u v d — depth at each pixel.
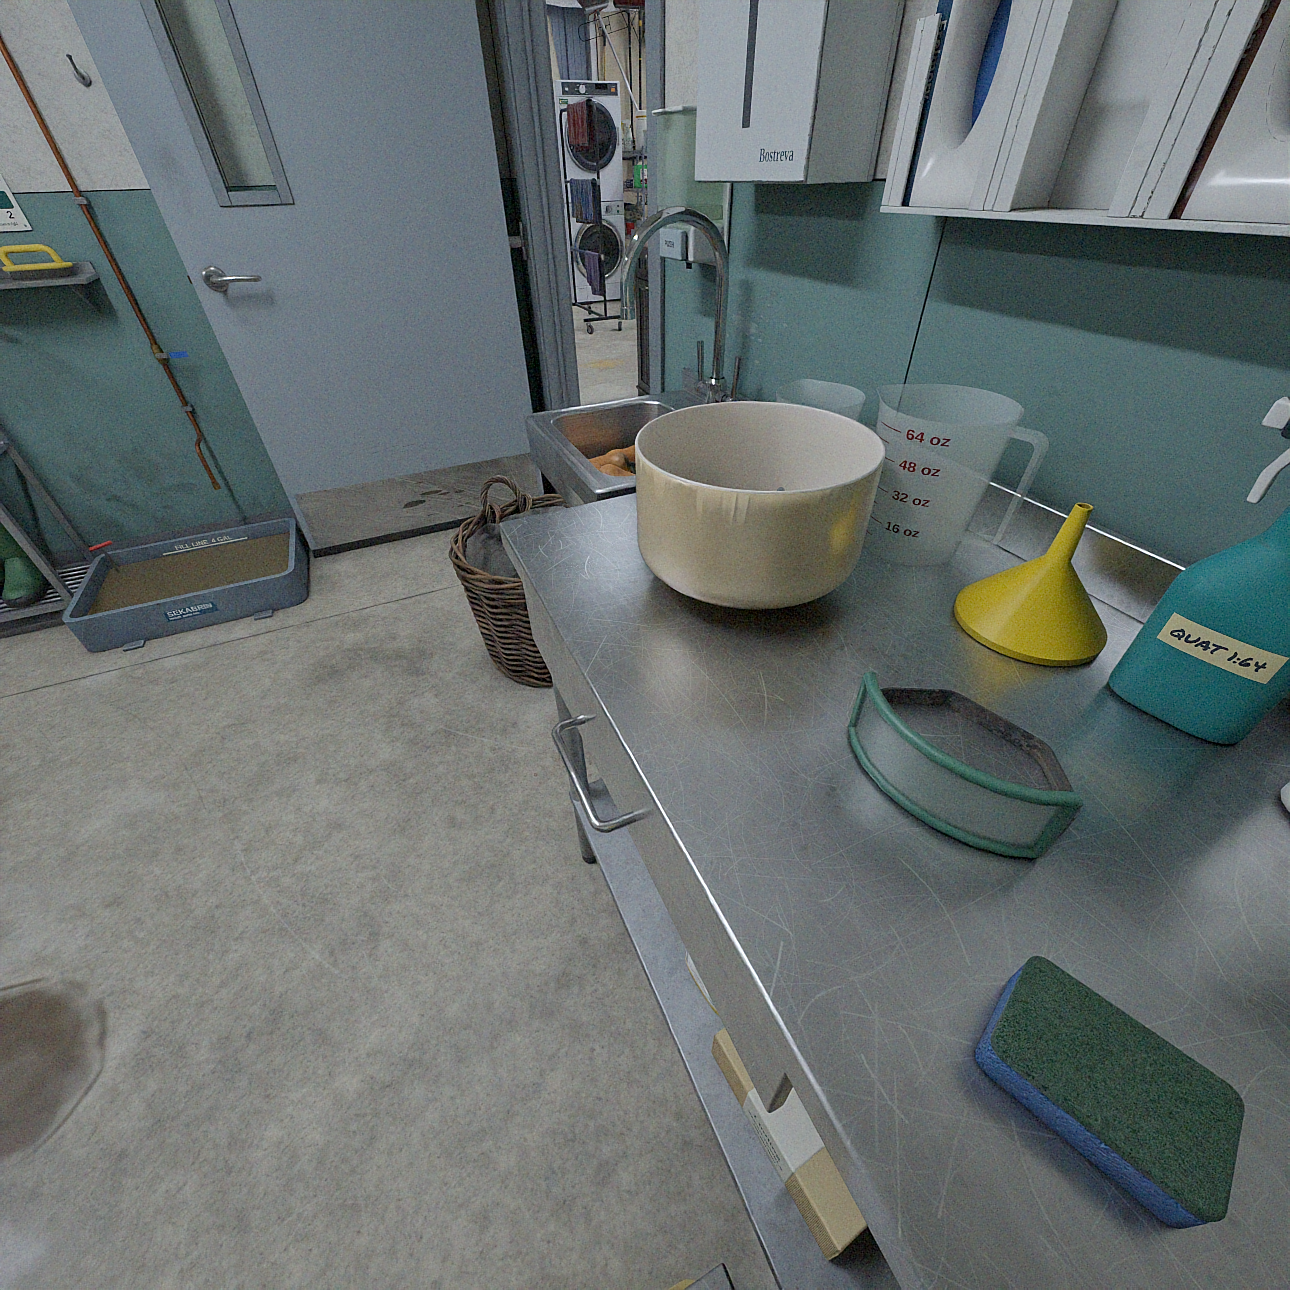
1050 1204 0.269
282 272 1.863
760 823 0.429
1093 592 0.639
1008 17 0.549
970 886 0.388
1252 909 0.373
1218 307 0.499
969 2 0.542
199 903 1.275
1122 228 0.544
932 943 0.361
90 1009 1.116
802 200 0.891
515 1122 0.970
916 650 0.577
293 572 2.106
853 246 0.828
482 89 1.812
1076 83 0.524
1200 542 0.557
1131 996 0.336
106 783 1.536
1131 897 0.380
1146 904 0.377
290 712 1.726
